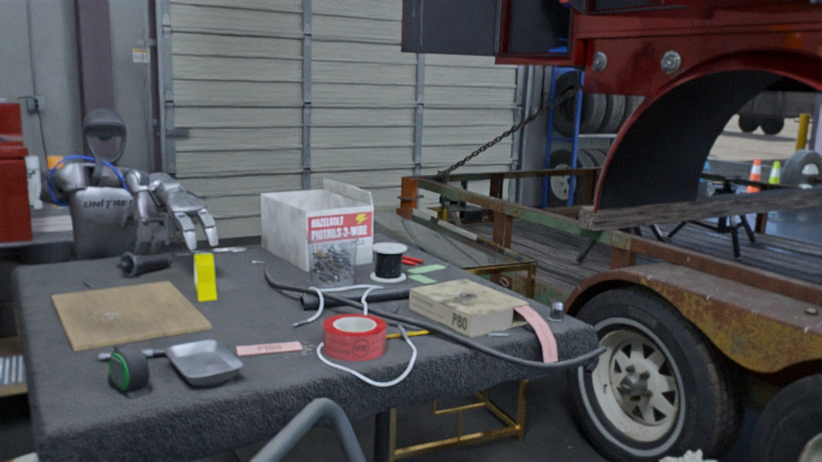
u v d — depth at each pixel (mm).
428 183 4118
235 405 1166
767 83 2843
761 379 2391
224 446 1173
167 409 1120
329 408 1058
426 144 7017
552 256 3882
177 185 1817
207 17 5754
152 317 1483
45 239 2641
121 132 1991
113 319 1463
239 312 1569
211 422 1148
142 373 1144
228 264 1948
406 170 6995
